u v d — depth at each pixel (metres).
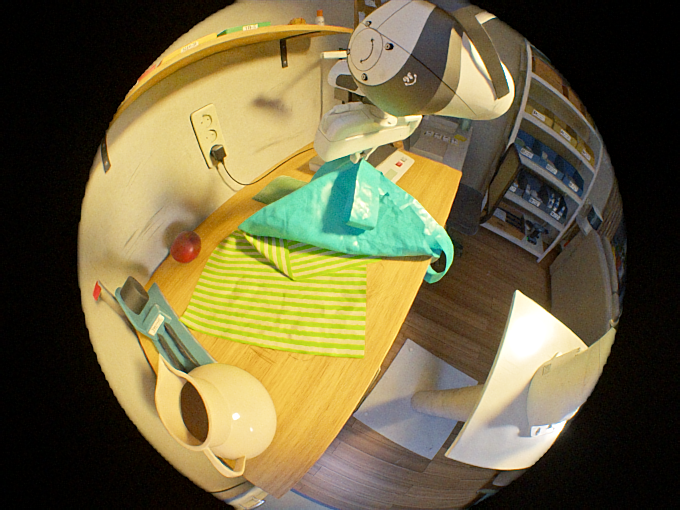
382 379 0.985
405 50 0.078
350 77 0.200
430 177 0.609
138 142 0.228
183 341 0.287
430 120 1.321
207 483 0.086
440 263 1.438
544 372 0.213
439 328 1.157
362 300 0.366
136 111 0.167
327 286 0.384
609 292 0.414
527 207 1.218
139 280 0.359
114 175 0.196
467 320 1.176
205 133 0.388
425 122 1.228
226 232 0.471
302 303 0.363
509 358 0.263
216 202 0.534
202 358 0.275
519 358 0.260
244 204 0.533
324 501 0.524
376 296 0.374
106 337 0.157
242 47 0.307
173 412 0.122
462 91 0.102
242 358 0.300
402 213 0.412
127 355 0.215
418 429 0.807
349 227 0.406
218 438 0.115
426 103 0.106
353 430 0.830
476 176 1.678
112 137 0.128
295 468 0.194
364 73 0.105
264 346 0.313
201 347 0.287
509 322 0.303
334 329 0.335
